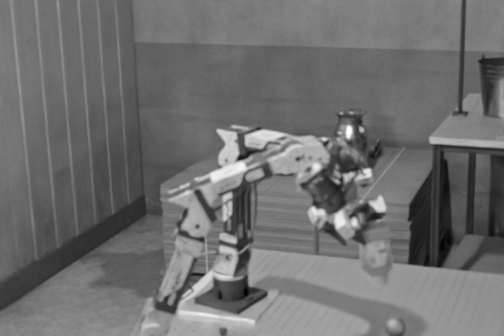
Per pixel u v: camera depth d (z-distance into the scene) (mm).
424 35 4728
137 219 5487
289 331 2279
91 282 4583
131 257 4904
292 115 5102
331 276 2614
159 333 1937
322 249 4107
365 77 4897
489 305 2395
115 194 5232
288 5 4943
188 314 2382
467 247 4278
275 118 5142
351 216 1994
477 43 4645
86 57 4822
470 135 3516
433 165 3543
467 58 4682
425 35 4726
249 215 2372
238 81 5162
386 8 4761
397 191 4094
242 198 2343
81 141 4849
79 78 4786
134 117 5378
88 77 4855
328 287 2539
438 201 3573
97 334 4011
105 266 4788
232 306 2370
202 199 1871
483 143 3437
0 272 4266
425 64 4766
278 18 4982
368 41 4840
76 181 4818
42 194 4544
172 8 5187
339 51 4910
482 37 4628
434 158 3534
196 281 4334
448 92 4762
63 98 4658
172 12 5194
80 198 4881
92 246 5017
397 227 3948
